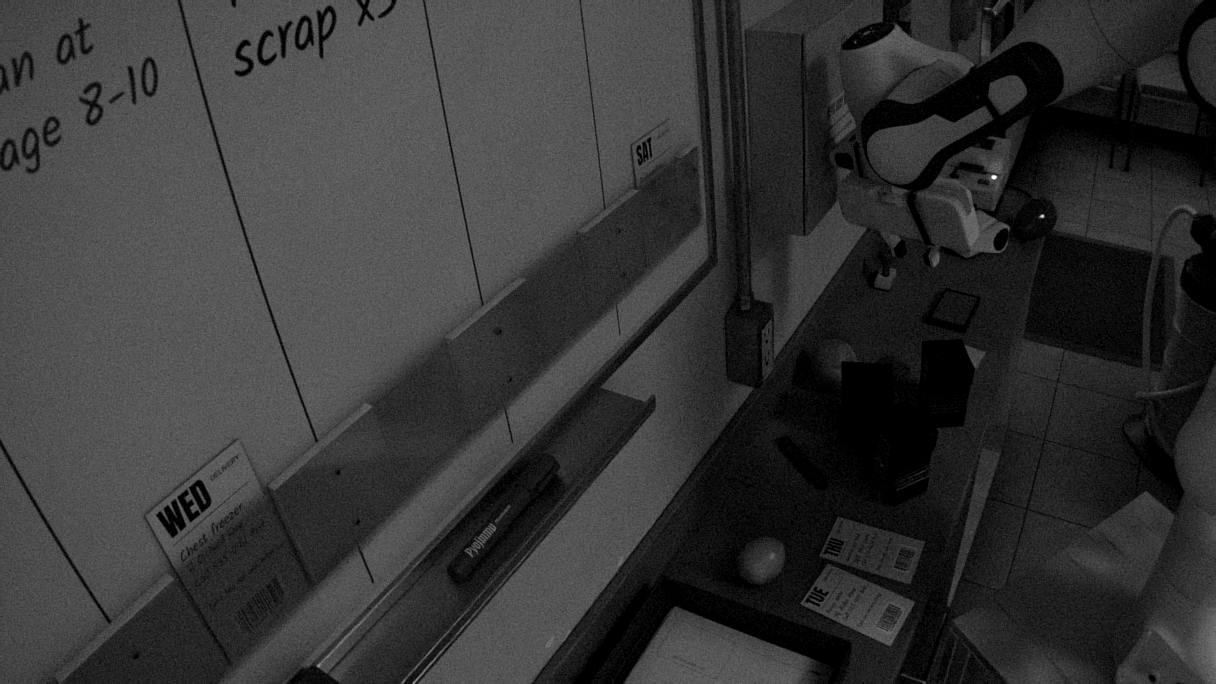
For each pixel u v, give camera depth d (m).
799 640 0.933
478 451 0.689
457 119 0.582
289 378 0.502
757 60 0.984
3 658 0.353
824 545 1.069
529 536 0.659
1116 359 2.737
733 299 1.112
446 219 0.596
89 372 0.380
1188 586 0.711
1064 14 0.642
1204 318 2.008
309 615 0.555
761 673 0.914
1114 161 4.145
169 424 0.431
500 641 0.800
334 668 0.577
